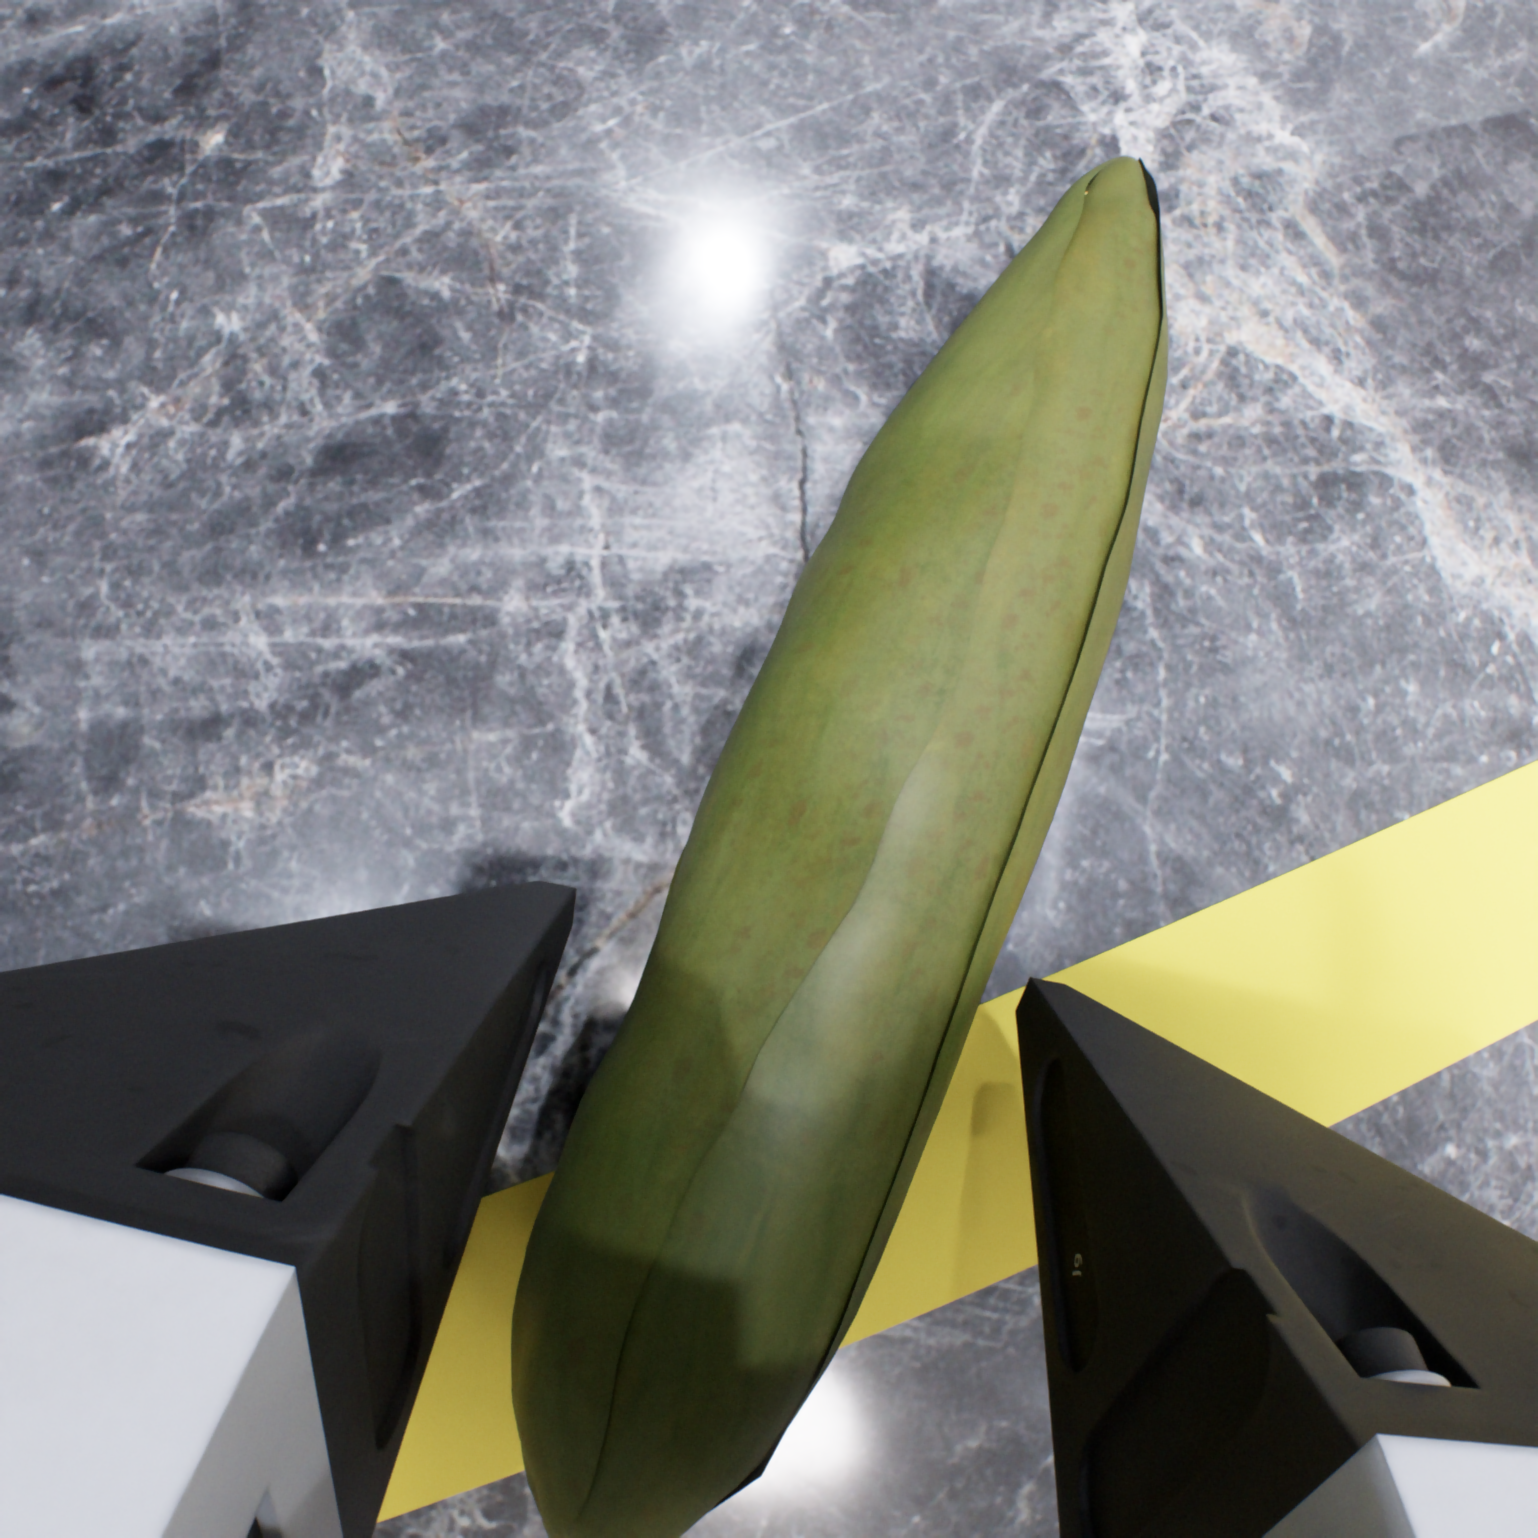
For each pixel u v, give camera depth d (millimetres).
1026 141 139
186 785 122
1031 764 98
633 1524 84
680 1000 92
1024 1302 125
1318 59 145
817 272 135
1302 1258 63
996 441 102
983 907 96
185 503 125
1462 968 134
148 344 126
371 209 130
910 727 94
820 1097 87
